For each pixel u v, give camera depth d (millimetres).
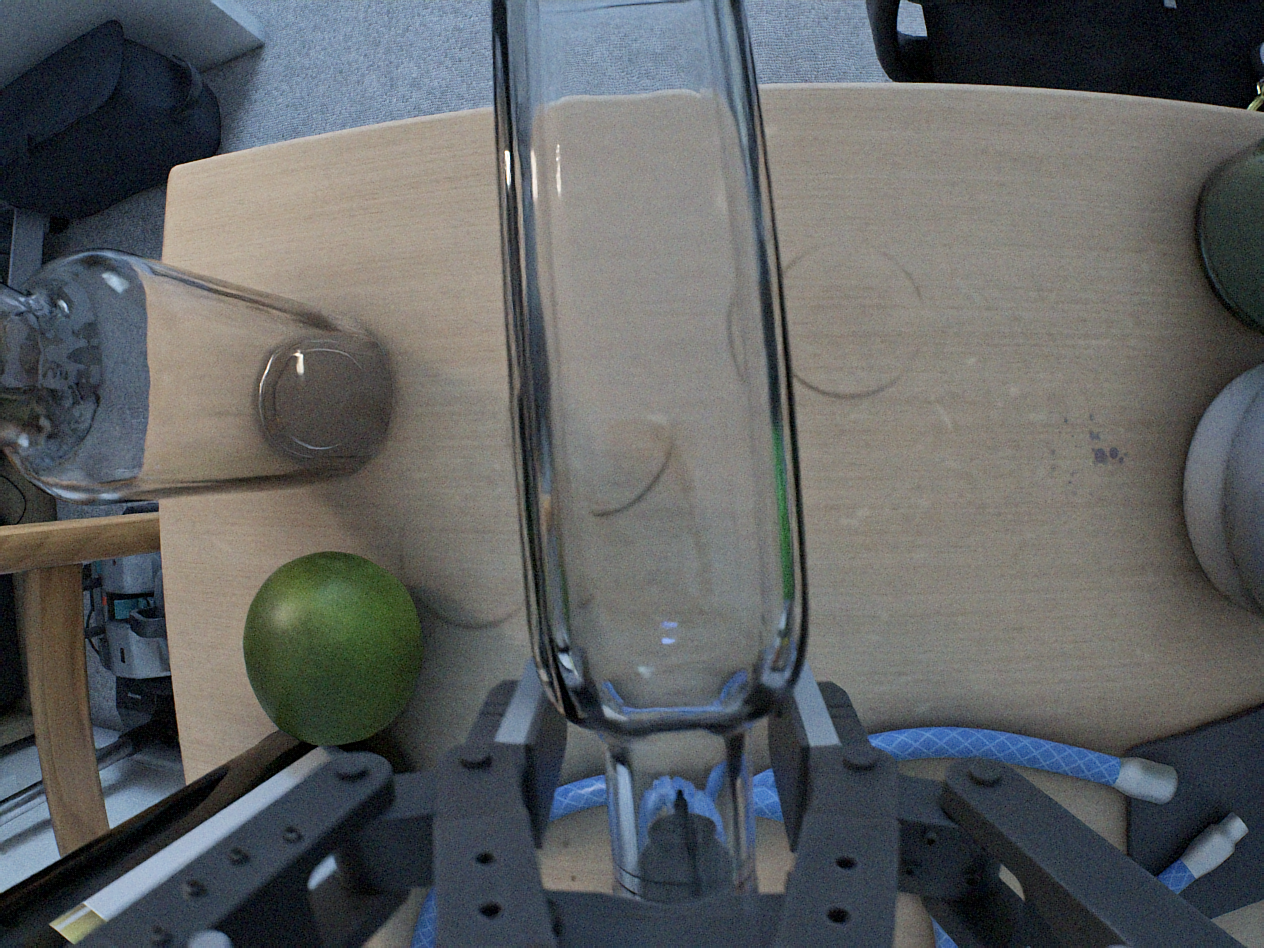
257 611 251
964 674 269
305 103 1120
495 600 300
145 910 71
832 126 271
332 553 274
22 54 911
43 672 414
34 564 405
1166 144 246
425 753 309
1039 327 260
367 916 98
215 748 330
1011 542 264
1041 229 258
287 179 312
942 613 270
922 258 267
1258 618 245
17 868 750
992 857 95
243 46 1111
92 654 1239
